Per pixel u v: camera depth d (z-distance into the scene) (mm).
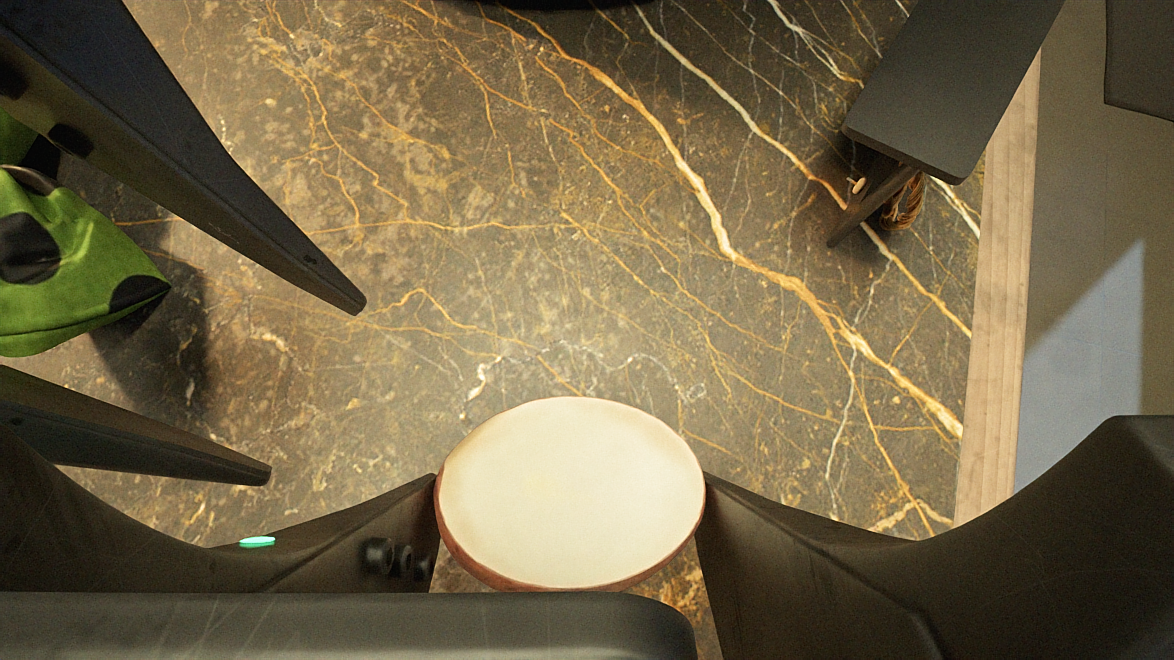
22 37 69
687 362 207
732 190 221
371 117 218
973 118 159
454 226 212
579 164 220
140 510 187
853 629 71
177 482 190
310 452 194
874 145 162
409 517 118
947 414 209
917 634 58
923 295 218
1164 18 1390
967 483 206
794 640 88
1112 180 1298
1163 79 1354
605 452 133
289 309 203
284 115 217
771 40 235
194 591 55
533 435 135
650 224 217
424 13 228
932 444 207
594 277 211
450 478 130
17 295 170
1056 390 1193
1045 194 1280
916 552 60
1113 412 1191
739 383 207
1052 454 1166
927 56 166
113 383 194
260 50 221
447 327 205
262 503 190
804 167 225
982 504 205
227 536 187
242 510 189
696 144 224
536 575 120
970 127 159
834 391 208
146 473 95
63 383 193
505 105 223
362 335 202
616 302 210
